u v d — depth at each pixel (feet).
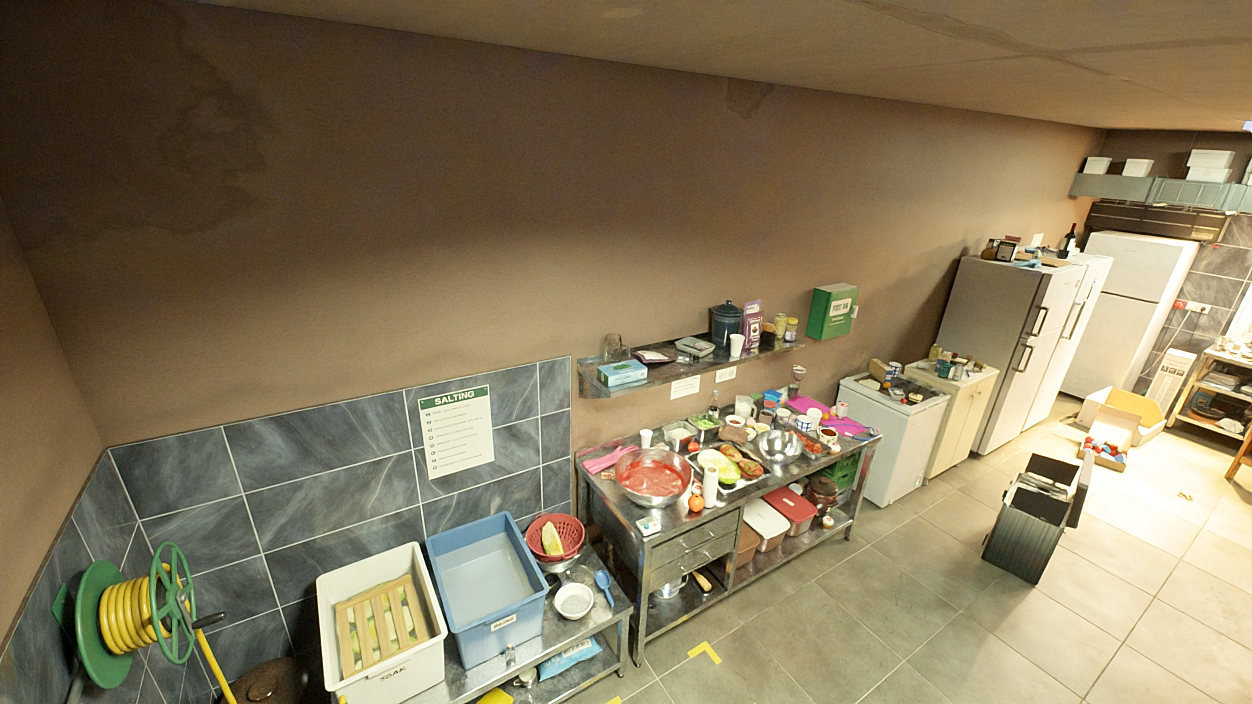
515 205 6.848
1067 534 11.804
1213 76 5.839
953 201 13.015
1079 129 15.561
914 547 11.207
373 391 6.695
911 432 11.678
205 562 6.290
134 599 4.168
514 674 6.677
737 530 8.554
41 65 4.226
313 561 7.044
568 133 6.898
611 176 7.477
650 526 7.374
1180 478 14.077
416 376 6.938
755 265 9.843
